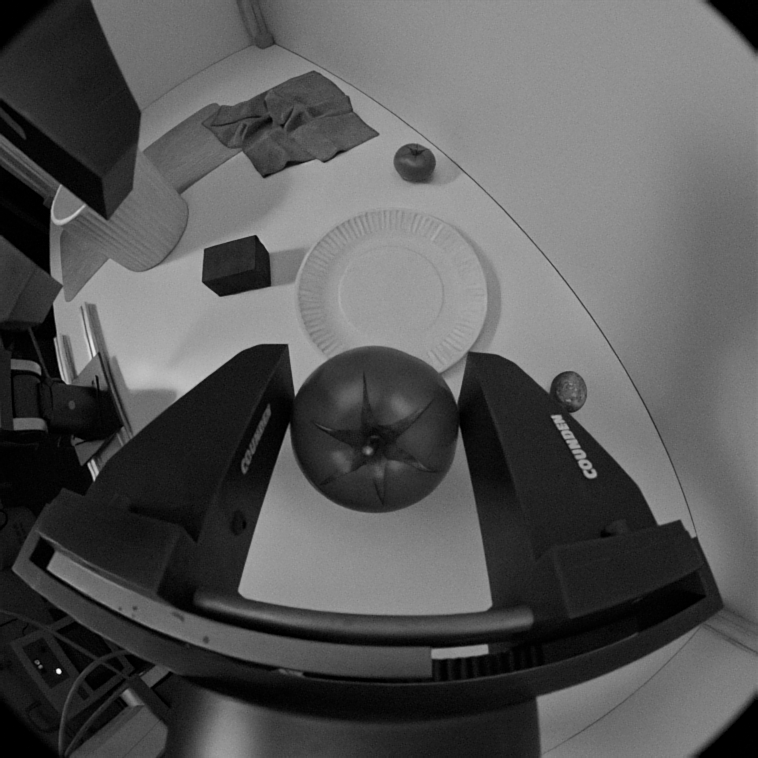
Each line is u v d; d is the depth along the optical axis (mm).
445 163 419
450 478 356
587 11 96
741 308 152
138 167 284
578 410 359
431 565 341
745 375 171
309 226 411
